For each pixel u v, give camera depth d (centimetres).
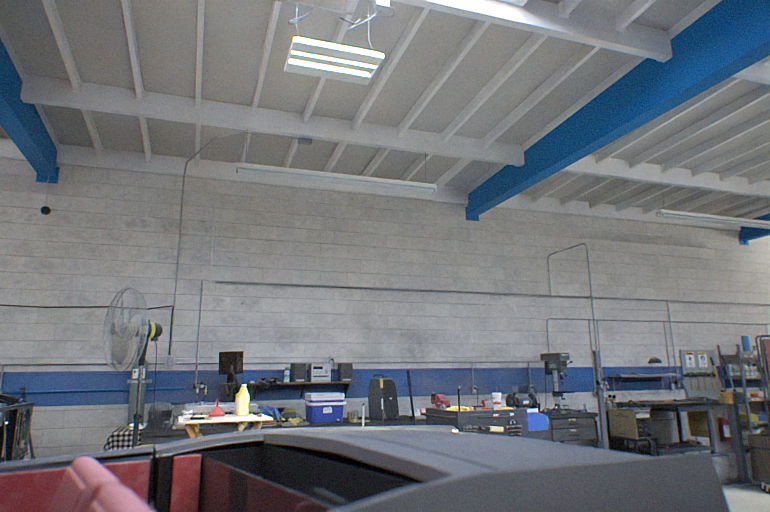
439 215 856.6
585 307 911.5
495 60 549.3
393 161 773.3
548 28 462.9
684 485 217.7
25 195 670.5
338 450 226.3
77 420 638.8
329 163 758.7
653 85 525.0
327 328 759.8
